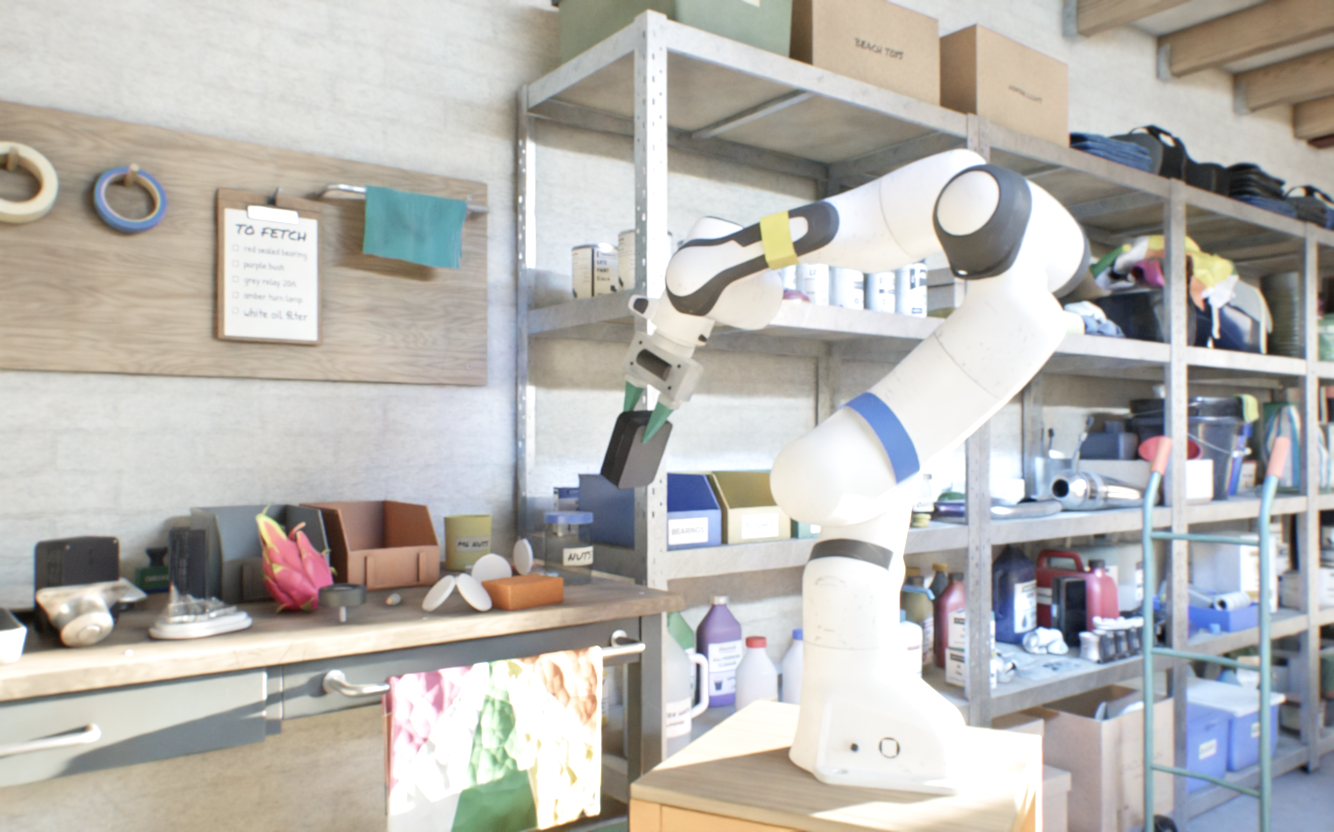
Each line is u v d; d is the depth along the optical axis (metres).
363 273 1.772
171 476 1.598
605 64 1.717
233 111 1.659
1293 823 2.768
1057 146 2.331
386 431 1.815
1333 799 2.952
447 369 1.868
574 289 1.870
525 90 1.946
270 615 1.295
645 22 1.615
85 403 1.527
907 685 1.104
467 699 1.207
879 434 1.054
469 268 1.896
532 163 1.989
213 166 1.622
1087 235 3.223
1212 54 3.375
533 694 1.264
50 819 1.495
